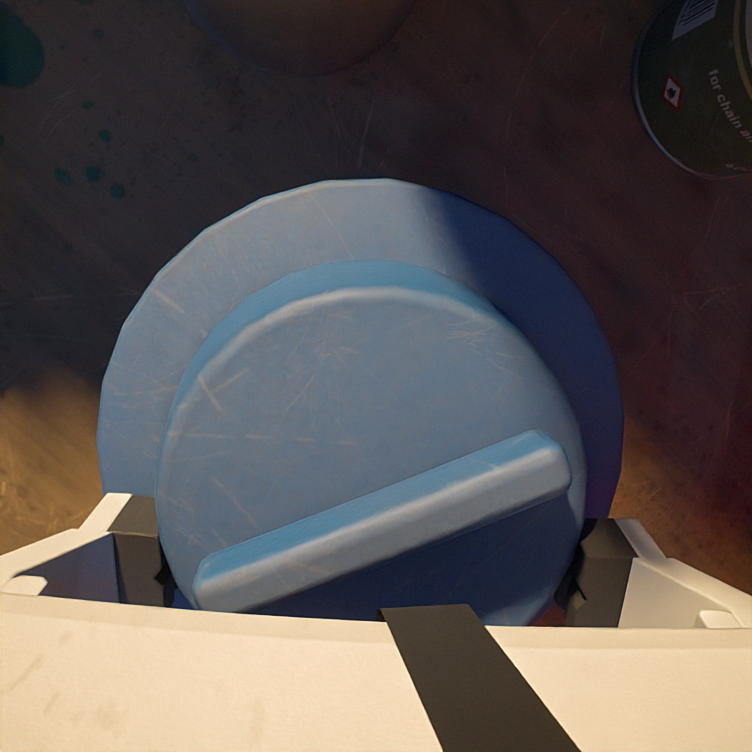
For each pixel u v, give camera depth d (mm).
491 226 131
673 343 240
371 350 109
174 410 110
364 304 107
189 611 83
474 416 112
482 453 109
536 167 225
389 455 113
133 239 213
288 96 212
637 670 74
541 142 224
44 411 218
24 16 198
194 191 213
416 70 215
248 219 128
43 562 103
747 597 102
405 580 117
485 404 112
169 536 113
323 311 107
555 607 251
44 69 202
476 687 65
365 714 67
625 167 228
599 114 224
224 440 110
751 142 187
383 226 129
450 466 109
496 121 221
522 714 60
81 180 208
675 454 247
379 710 68
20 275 210
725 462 250
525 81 220
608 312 235
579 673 74
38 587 96
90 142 207
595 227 230
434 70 216
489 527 116
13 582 96
